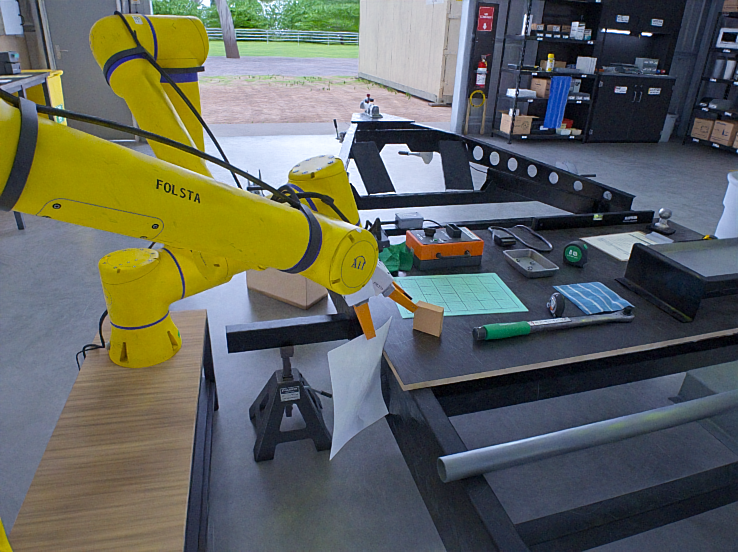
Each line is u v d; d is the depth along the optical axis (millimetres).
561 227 2000
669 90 6871
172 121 1048
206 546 1204
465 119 6953
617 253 1782
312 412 1637
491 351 1196
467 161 3049
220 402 1850
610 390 1997
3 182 383
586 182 2492
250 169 4879
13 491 1440
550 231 1974
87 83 5541
